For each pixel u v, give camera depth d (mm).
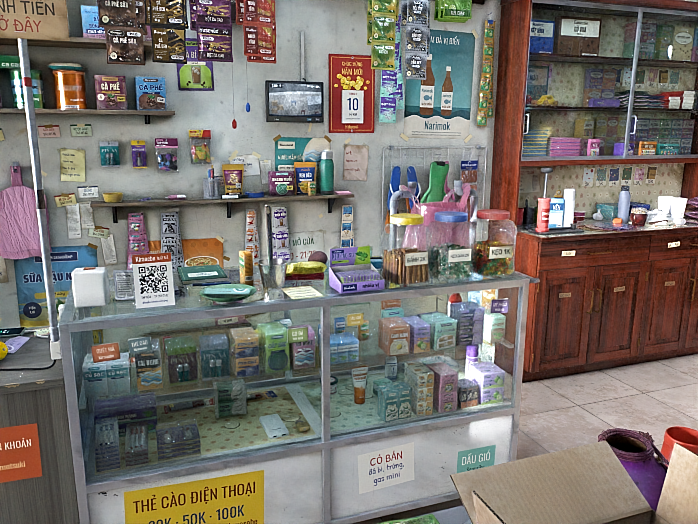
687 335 3708
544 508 772
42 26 1424
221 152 2991
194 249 3043
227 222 3075
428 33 1831
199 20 1580
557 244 3212
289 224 3192
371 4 1739
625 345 3553
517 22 3218
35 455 1630
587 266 3334
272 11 1665
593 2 3245
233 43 2901
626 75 3728
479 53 3364
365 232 3354
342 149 3205
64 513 1692
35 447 1626
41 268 2816
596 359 3487
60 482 1669
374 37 1757
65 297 2880
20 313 2825
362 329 2150
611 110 3631
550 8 3410
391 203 2182
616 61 3517
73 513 1701
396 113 3268
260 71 2973
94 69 2719
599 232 3318
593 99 3555
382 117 3204
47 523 1681
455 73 3337
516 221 3378
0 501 1624
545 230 3244
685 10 3454
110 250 2903
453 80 3342
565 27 3405
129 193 2882
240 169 3015
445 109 3362
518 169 3309
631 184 3926
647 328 3586
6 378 1605
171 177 2934
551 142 3437
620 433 1002
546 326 3311
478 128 3462
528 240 3265
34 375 1625
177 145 2890
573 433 2845
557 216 3461
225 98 2943
